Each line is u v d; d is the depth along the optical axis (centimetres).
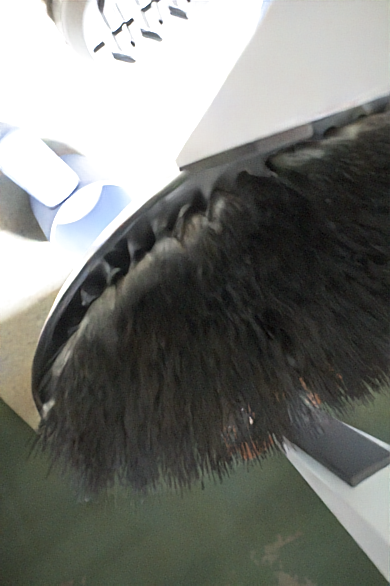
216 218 8.3
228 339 8.1
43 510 121.4
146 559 112.3
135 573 110.8
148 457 8.3
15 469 128.6
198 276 7.4
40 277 45.3
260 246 7.5
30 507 122.2
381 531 7.0
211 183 9.1
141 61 37.7
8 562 115.1
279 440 9.0
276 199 7.8
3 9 29.8
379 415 83.3
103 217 42.6
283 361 8.3
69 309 9.2
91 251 9.5
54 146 37.7
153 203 9.0
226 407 8.5
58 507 121.5
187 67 40.6
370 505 7.5
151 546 113.8
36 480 126.2
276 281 8.4
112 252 9.1
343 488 8.0
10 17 30.3
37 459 129.6
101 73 36.3
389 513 7.2
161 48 38.0
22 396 54.8
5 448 132.5
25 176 31.6
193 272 7.9
